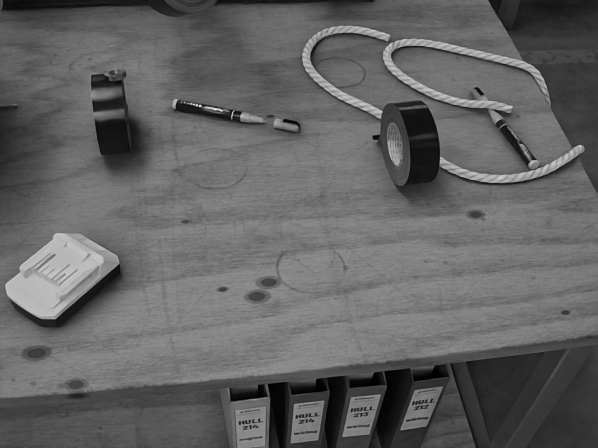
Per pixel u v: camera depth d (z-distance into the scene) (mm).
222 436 1434
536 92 1227
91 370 875
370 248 1008
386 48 1261
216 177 1076
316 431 1263
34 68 1212
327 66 1242
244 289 958
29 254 976
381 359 903
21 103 1158
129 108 1159
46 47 1247
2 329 903
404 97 1202
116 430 1430
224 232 1014
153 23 1298
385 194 1069
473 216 1051
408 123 999
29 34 1269
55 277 902
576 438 1701
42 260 917
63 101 1164
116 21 1299
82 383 864
